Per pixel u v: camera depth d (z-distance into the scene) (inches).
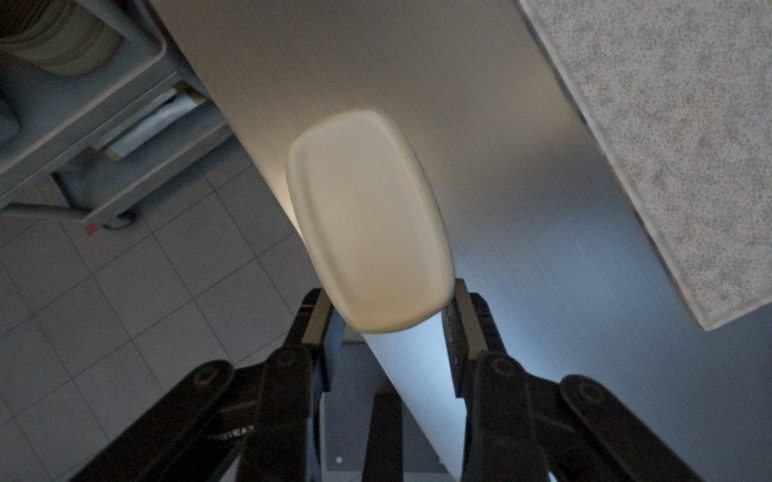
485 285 8.83
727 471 8.47
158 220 44.60
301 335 3.61
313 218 3.34
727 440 8.46
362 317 3.30
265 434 2.22
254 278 43.79
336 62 9.02
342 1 8.98
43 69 25.61
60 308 45.79
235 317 44.05
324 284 3.36
